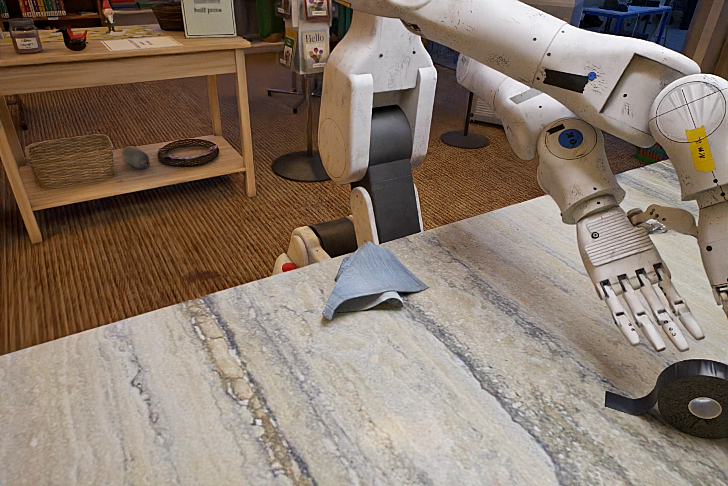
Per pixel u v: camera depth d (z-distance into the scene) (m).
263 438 0.519
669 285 0.571
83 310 1.794
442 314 0.694
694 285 0.771
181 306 0.691
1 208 2.394
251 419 0.538
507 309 0.708
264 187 2.672
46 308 1.797
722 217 0.511
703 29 3.108
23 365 0.592
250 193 2.561
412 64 0.995
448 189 2.722
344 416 0.545
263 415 0.543
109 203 2.469
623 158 3.180
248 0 3.369
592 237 0.608
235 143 3.188
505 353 0.634
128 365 0.597
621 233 0.600
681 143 0.506
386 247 0.835
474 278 0.768
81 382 0.573
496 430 0.536
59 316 1.763
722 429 0.520
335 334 0.654
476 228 0.897
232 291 0.723
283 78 4.558
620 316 0.573
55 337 1.675
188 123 3.473
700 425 0.528
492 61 0.621
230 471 0.486
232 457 0.499
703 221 0.523
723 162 0.487
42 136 3.186
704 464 0.509
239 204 2.503
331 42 6.021
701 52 3.149
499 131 3.535
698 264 0.821
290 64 2.527
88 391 0.563
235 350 0.624
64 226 2.274
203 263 2.063
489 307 0.710
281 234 2.274
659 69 0.534
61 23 4.629
